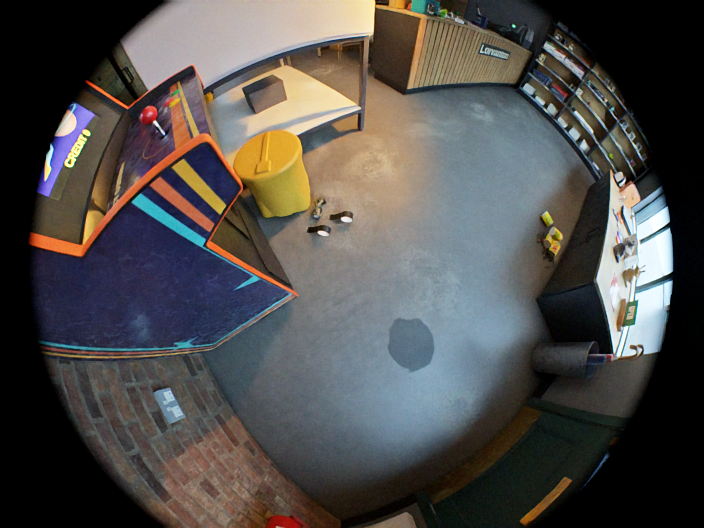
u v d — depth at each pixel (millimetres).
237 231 596
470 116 1538
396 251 1153
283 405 929
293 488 723
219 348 1003
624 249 478
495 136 1472
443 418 897
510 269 1123
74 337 138
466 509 403
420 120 1469
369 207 1225
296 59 1917
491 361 976
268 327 1043
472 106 1604
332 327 1047
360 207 1225
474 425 868
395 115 1478
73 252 98
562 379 739
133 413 318
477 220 1211
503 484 423
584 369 494
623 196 666
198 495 270
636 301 353
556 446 378
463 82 1615
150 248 228
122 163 219
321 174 1293
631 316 359
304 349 1016
